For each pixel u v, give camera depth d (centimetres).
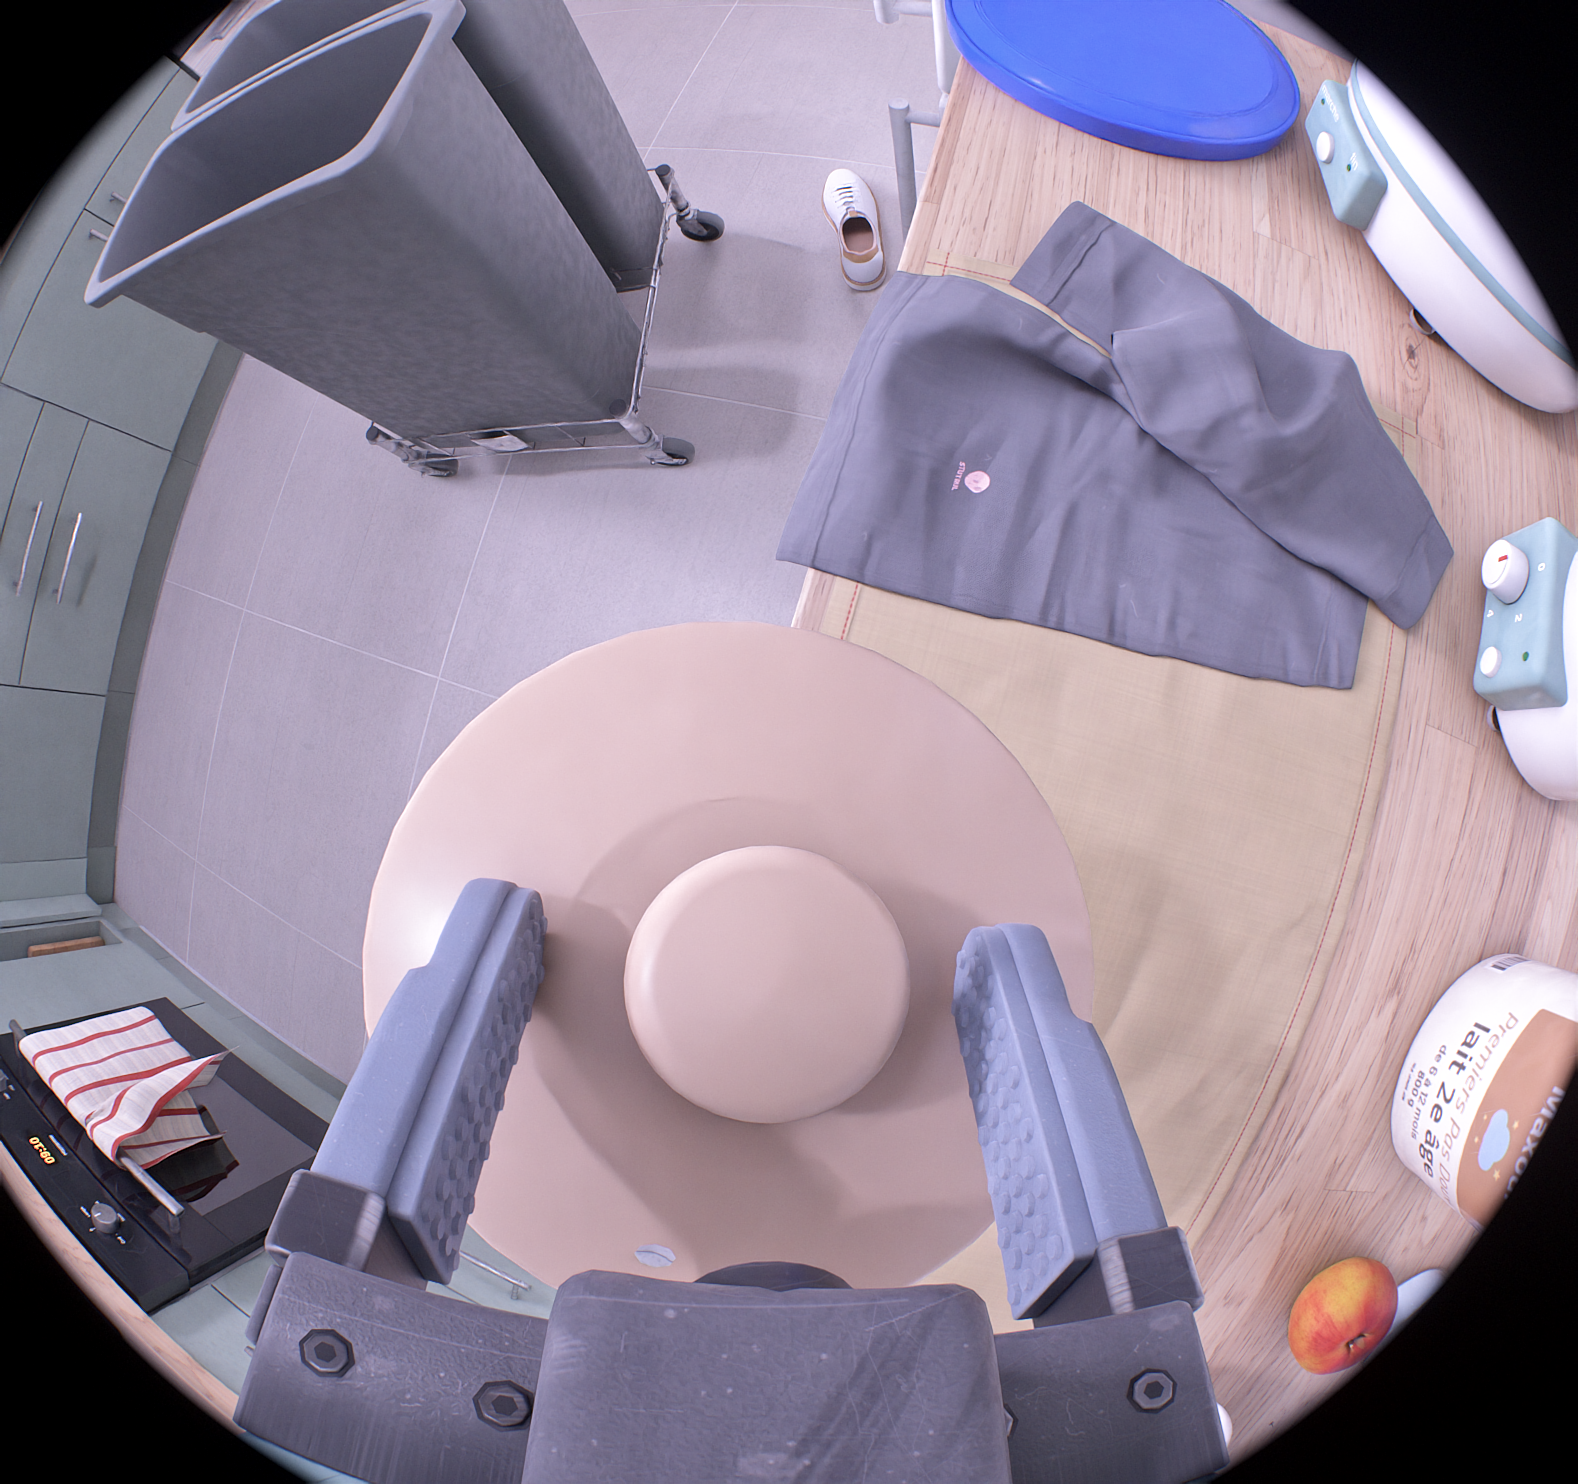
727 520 130.0
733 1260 10.7
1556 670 20.0
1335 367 27.3
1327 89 23.5
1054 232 30.7
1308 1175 27.2
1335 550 27.9
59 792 132.1
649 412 134.1
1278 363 29.6
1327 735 28.9
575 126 82.4
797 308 130.0
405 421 114.0
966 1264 30.5
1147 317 30.2
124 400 123.0
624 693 13.6
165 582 159.2
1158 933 30.1
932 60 128.1
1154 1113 29.4
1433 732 27.6
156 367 128.3
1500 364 23.8
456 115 57.3
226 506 155.5
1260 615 29.7
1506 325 21.2
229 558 153.8
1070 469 31.7
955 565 32.5
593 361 103.0
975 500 32.4
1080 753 31.3
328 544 147.0
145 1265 55.7
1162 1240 5.9
